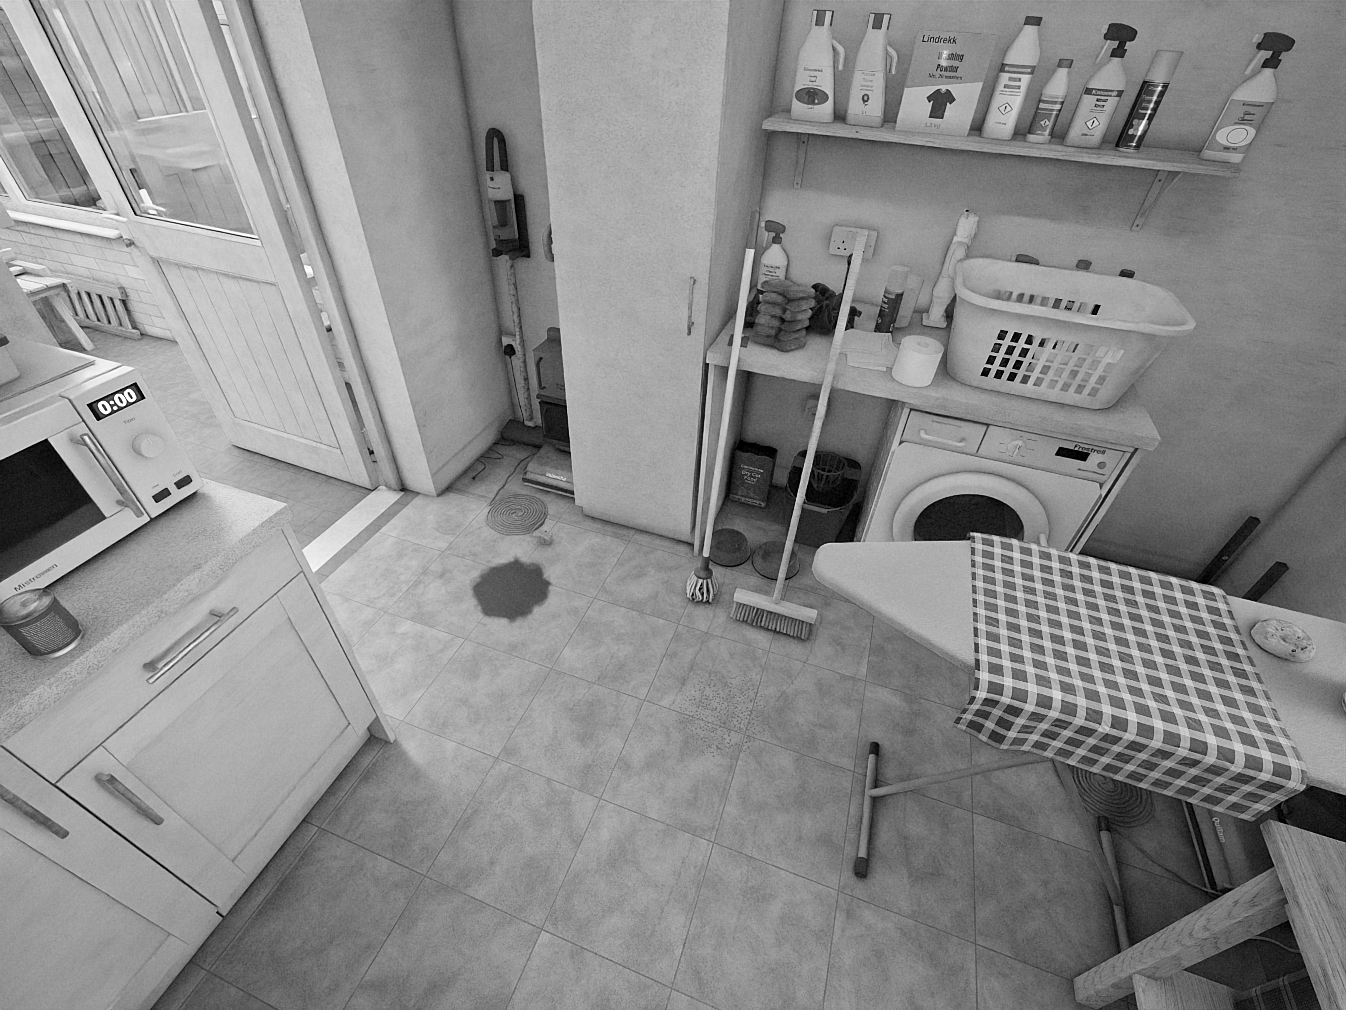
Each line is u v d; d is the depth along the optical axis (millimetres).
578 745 1795
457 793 1673
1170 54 1451
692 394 1975
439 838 1583
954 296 2068
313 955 1380
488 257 2572
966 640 1044
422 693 1906
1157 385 2022
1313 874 886
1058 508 1784
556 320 2663
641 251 1743
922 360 1646
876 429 2462
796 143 1953
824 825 1647
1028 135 1641
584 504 2463
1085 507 1754
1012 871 1576
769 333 1846
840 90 1831
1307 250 1690
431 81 2045
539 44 1509
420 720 1836
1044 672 993
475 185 2383
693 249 1689
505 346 2767
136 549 1088
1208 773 920
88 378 1009
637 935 1436
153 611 1001
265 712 1312
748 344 1868
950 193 1894
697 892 1511
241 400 2624
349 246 1987
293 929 1417
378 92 1859
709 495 2343
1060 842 1636
